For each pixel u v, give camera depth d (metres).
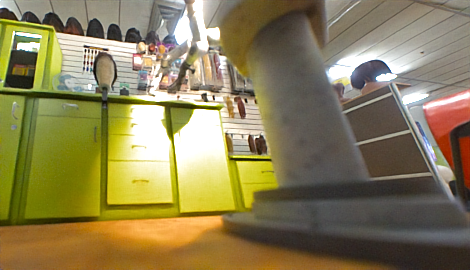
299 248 0.280
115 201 0.887
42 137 0.905
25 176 0.859
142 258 0.274
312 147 0.390
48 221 0.826
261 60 0.509
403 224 0.258
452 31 2.995
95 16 2.595
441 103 0.846
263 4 0.443
